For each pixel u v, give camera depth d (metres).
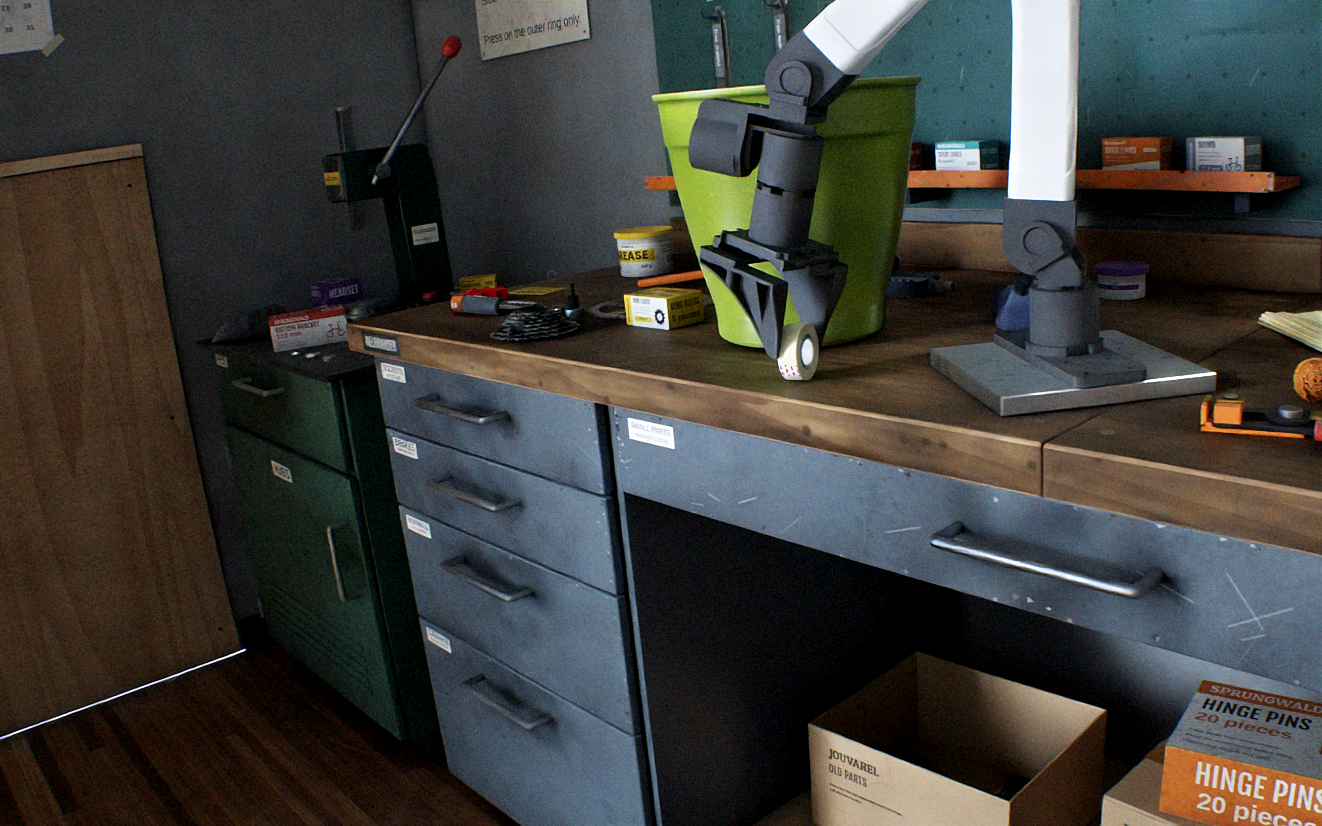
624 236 1.844
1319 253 1.224
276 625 2.451
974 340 1.164
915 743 1.685
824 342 1.182
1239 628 0.735
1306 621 0.694
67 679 2.334
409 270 2.336
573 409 1.305
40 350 2.217
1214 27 1.256
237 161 2.462
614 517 1.314
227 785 2.037
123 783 2.054
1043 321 0.949
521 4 2.339
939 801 1.339
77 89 2.195
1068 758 1.356
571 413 1.310
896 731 1.641
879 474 0.967
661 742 1.396
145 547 2.428
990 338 1.167
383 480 1.928
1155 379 0.883
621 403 1.197
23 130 2.133
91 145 2.235
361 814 1.923
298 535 2.167
